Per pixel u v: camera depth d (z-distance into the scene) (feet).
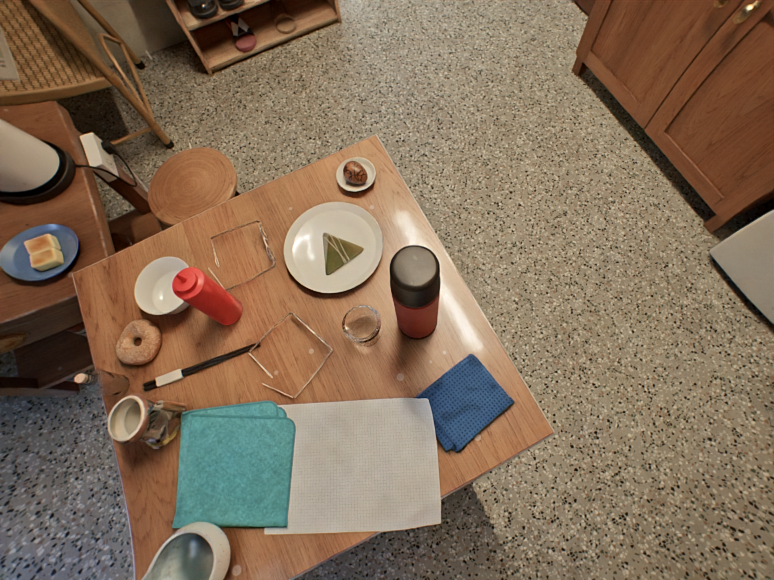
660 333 4.985
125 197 4.865
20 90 4.884
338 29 6.867
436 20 6.854
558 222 5.528
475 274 5.326
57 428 4.872
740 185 4.675
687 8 4.470
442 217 5.618
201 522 2.196
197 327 2.710
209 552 2.240
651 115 5.330
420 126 6.130
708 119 4.695
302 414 2.502
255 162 6.025
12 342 3.495
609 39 5.418
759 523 4.323
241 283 2.757
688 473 4.459
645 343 4.952
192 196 4.170
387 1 7.055
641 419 4.666
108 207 5.876
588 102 6.174
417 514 2.305
